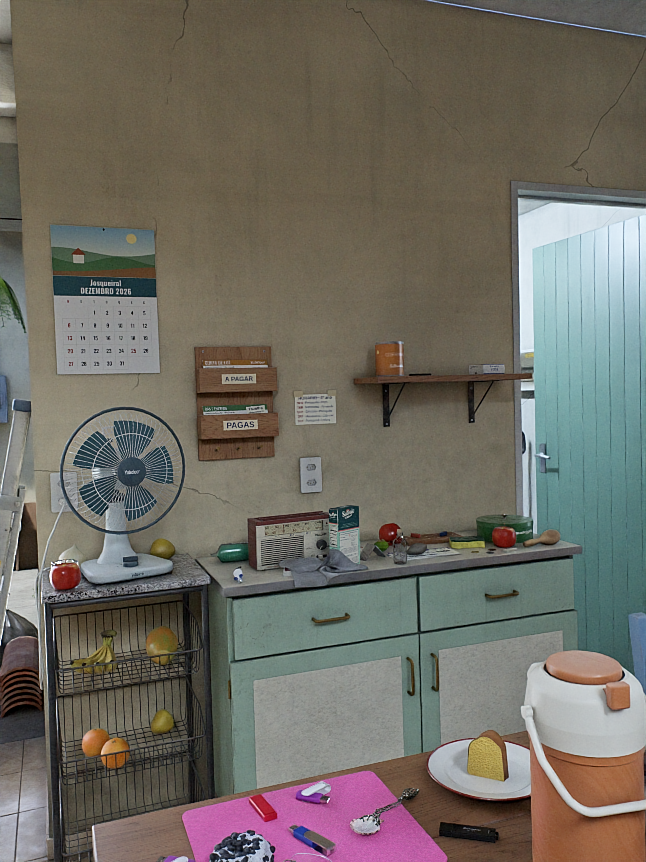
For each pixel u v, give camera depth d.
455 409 2.701
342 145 2.519
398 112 2.587
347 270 2.539
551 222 4.198
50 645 1.909
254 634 2.040
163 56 2.307
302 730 2.096
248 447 2.426
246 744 2.041
